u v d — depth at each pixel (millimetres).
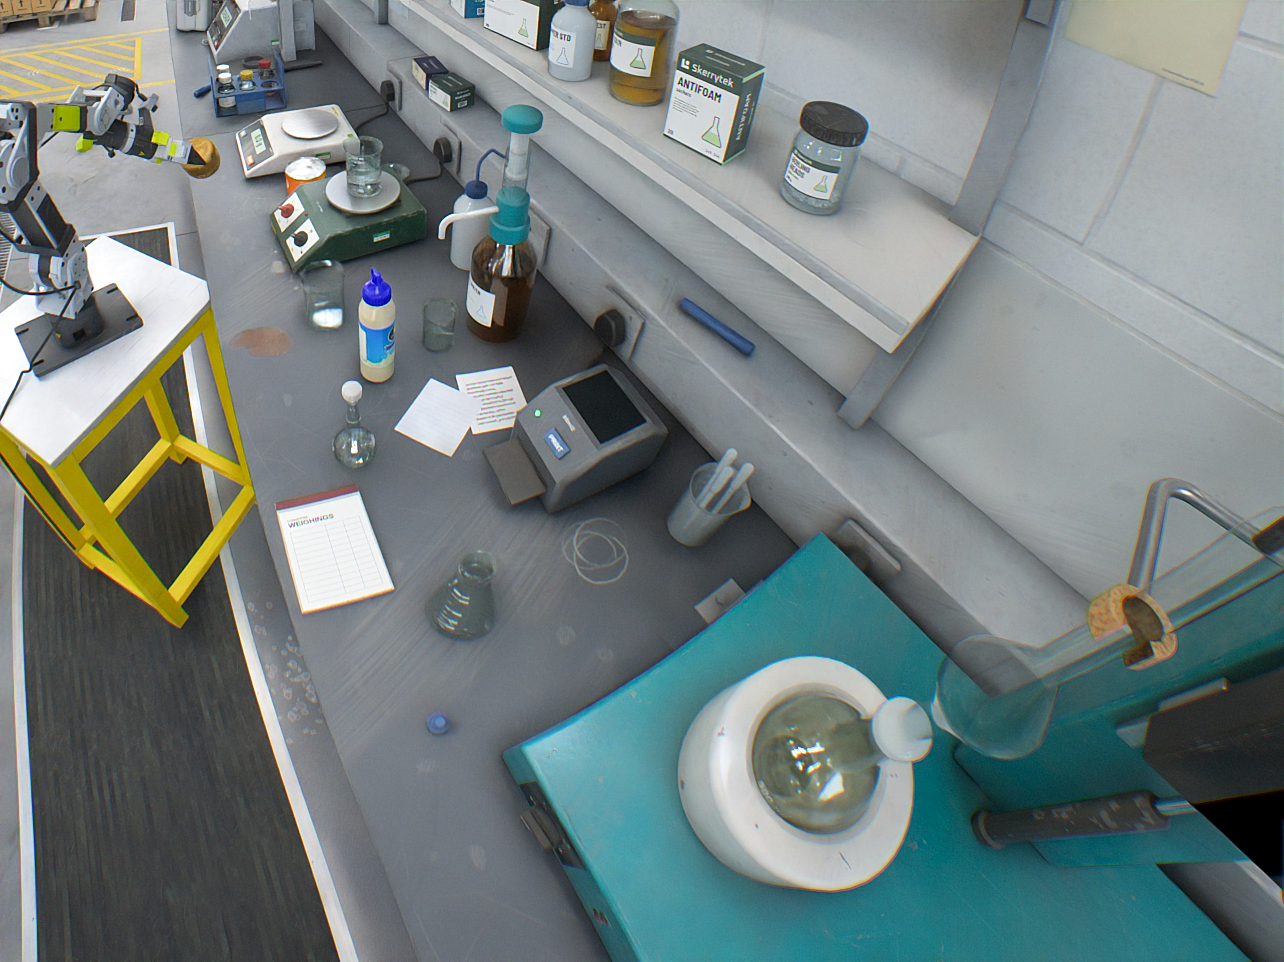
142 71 4076
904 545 291
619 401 573
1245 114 133
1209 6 160
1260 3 123
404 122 1514
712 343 625
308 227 1023
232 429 1118
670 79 720
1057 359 253
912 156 451
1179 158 181
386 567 489
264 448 653
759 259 641
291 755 625
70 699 673
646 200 852
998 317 324
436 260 1013
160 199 2631
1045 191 303
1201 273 150
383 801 240
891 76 476
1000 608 184
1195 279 154
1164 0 196
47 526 1107
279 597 1006
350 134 1342
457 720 316
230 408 1082
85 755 555
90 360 811
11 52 4451
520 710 318
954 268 321
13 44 4630
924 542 283
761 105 633
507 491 542
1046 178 303
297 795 537
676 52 790
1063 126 290
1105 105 250
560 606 426
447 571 485
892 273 339
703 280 736
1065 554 179
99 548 1076
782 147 540
